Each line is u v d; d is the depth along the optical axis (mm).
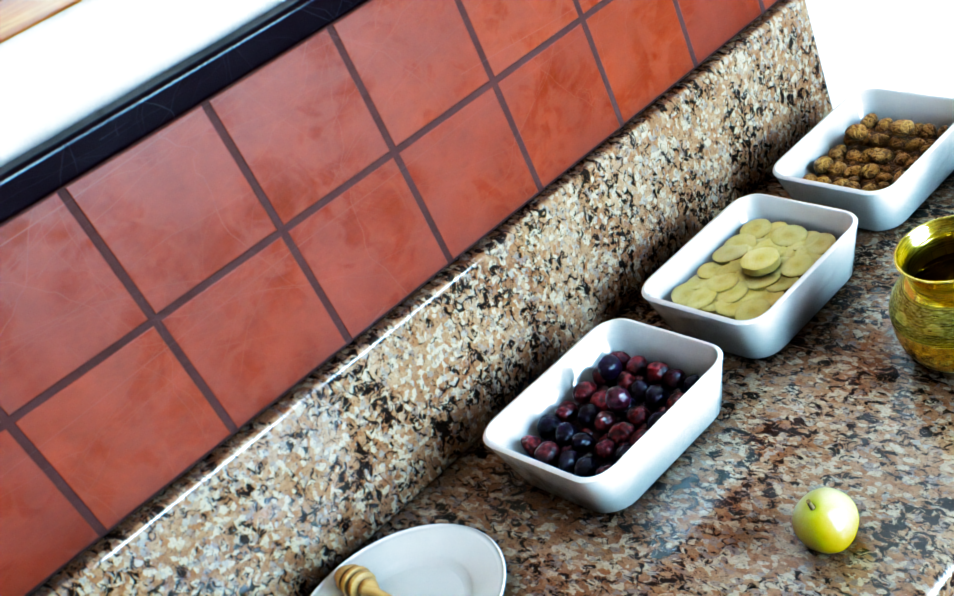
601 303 1181
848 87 1437
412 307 1025
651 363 1067
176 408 907
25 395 829
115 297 857
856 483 967
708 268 1156
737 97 1260
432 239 1038
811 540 898
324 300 976
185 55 867
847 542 903
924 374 1042
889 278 1150
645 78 1178
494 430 1032
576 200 1128
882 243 1193
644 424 1025
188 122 867
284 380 966
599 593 942
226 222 903
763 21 1274
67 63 813
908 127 1235
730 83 1248
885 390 1038
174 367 899
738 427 1045
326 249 967
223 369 926
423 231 1030
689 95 1208
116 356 866
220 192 895
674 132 1203
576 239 1139
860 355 1079
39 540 857
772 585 910
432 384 1054
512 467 1026
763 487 986
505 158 1076
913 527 921
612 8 1129
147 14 842
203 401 921
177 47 861
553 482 995
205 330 909
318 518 1000
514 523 1020
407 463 1053
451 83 1018
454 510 1048
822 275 1108
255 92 897
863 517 939
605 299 1184
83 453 865
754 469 1004
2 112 792
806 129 1355
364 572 974
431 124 1013
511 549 999
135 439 890
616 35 1139
